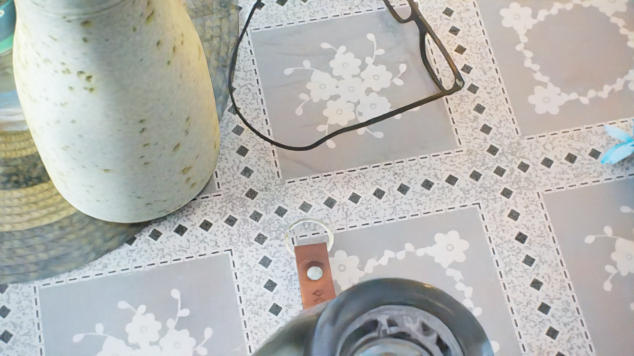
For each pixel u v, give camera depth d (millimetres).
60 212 696
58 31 535
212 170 702
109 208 670
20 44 577
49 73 568
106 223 693
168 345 661
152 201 667
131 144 606
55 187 704
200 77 621
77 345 661
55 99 580
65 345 661
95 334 664
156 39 568
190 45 603
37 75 576
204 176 690
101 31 536
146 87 580
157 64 577
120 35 545
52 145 619
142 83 576
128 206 666
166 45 578
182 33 593
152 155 622
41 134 618
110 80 566
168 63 584
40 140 629
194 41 611
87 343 661
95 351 659
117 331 665
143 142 608
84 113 582
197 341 662
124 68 564
